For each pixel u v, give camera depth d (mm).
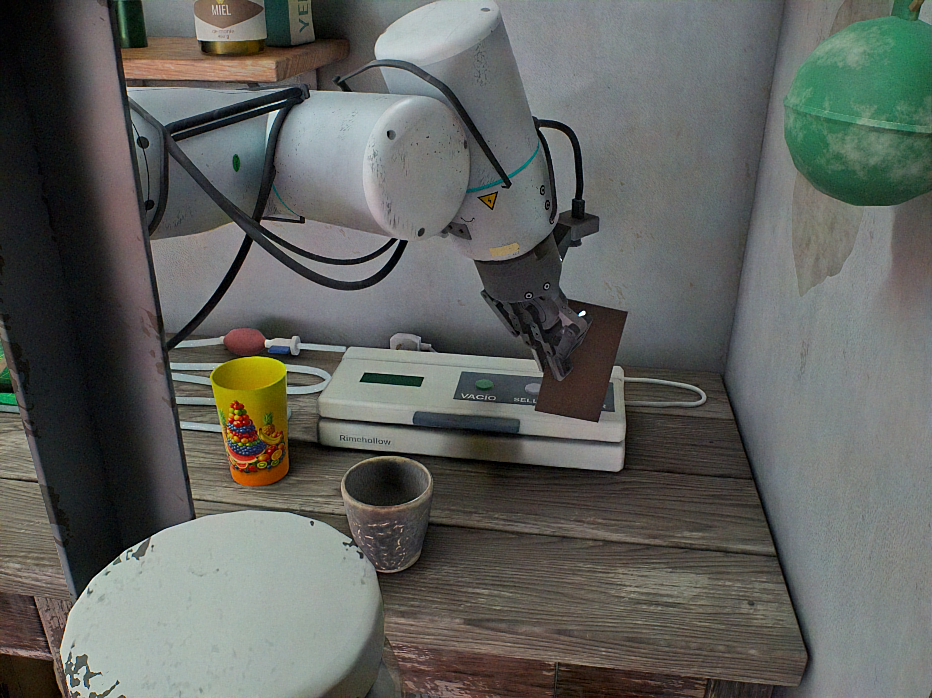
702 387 1105
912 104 418
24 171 202
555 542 803
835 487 659
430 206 557
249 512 184
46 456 219
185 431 981
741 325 1063
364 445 934
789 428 806
